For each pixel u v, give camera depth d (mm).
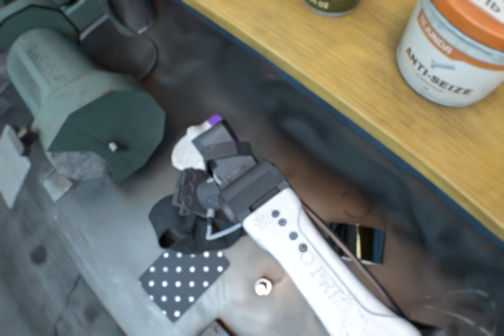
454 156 224
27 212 1605
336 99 252
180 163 632
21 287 1462
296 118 656
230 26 292
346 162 614
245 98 683
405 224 564
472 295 509
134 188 633
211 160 366
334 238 336
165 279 565
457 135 230
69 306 1415
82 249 599
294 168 619
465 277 521
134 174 644
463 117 234
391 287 529
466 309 502
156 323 541
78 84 403
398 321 203
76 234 610
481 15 156
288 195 287
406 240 554
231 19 287
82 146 432
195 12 752
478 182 216
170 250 583
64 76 448
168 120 681
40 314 1409
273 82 690
